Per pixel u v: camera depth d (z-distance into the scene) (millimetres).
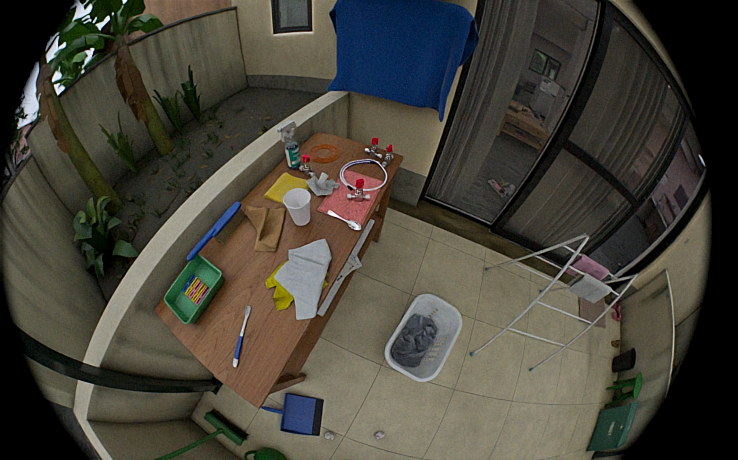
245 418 820
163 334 567
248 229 730
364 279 1424
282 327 542
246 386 429
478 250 1588
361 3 727
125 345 381
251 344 503
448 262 1519
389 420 886
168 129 2433
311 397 955
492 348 1123
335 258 682
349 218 775
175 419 596
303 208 671
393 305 1322
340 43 954
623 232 1834
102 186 1293
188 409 717
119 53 851
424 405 935
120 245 1159
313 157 981
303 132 1047
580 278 633
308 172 891
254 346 501
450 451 718
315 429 834
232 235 711
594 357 882
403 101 1094
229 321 534
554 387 846
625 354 623
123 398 304
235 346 493
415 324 1239
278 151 932
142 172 1982
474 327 1222
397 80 1014
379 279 1428
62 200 950
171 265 575
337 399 961
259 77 3296
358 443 793
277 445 742
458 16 602
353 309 1299
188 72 2061
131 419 298
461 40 678
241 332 513
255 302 578
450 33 691
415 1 634
